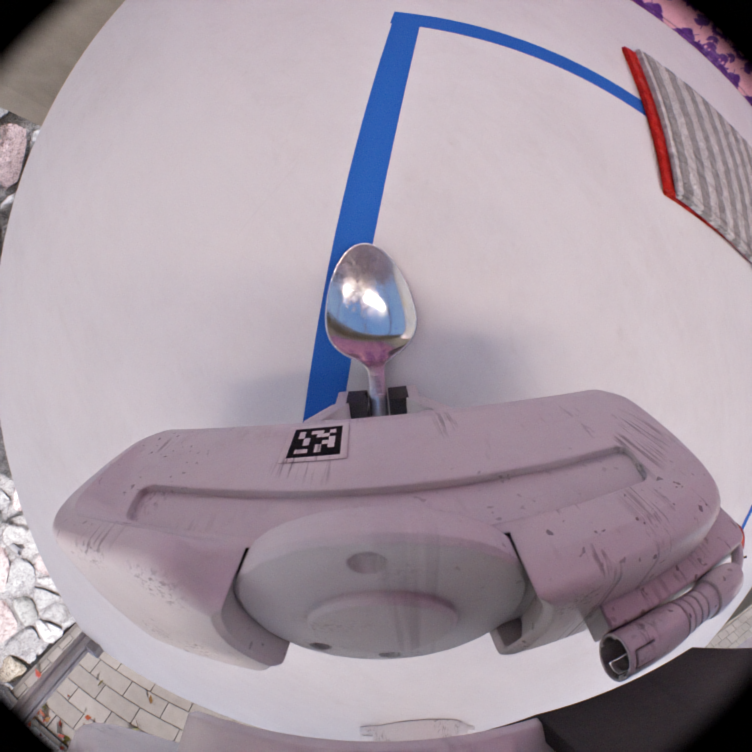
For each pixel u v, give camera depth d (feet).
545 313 0.488
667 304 0.461
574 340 0.491
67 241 0.509
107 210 0.494
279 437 0.303
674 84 0.286
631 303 0.470
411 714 0.729
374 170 0.465
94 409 0.573
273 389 0.535
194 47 0.407
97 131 0.453
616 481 0.178
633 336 0.480
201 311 0.520
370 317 0.501
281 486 0.228
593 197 0.442
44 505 0.673
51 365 0.567
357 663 0.658
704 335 0.460
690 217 0.415
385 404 0.463
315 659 0.665
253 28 0.398
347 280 0.476
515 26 0.363
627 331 0.480
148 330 0.532
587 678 0.684
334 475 0.237
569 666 0.656
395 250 0.488
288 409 0.539
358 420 0.325
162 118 0.452
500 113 0.427
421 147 0.453
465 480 0.216
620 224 0.445
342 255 0.492
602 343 0.488
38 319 0.550
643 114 0.375
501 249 0.476
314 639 0.174
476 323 0.499
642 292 0.464
